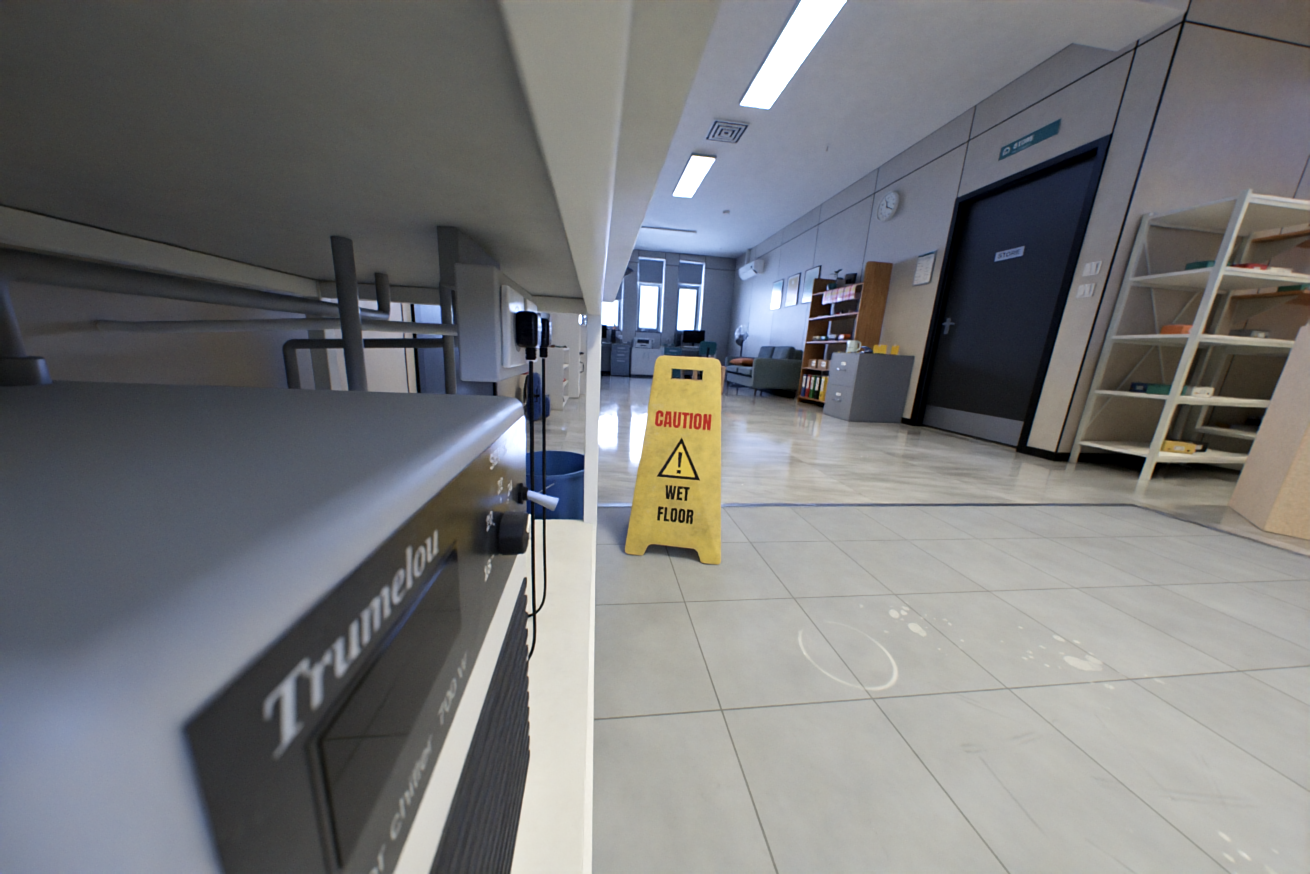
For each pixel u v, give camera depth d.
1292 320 2.716
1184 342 2.520
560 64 0.103
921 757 0.620
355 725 0.099
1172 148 2.323
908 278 4.050
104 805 0.052
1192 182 2.388
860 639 0.876
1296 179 2.473
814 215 5.861
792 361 5.895
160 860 0.057
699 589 1.029
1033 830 0.530
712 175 4.964
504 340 0.398
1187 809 0.566
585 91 0.113
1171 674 0.822
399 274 0.684
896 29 2.646
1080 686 0.777
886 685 0.755
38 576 0.067
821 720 0.674
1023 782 0.591
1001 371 3.168
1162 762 0.633
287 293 0.809
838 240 5.256
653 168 0.234
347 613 0.096
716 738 0.633
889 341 4.293
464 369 0.390
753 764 0.596
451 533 0.165
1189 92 2.259
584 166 0.161
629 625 0.881
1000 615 0.988
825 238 5.560
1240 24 2.208
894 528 1.473
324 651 0.088
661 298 9.339
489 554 0.226
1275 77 2.304
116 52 0.158
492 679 0.239
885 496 1.821
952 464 2.481
